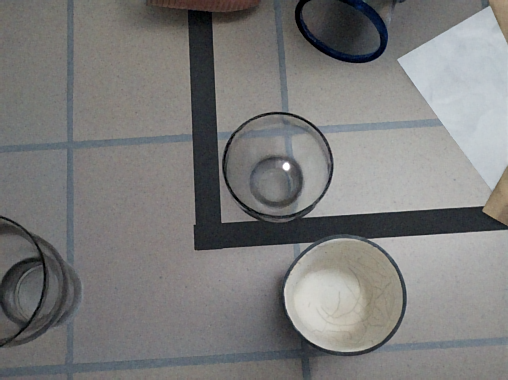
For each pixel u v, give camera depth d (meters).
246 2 0.564
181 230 0.557
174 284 0.547
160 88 0.588
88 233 0.558
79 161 0.573
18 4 0.609
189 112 0.582
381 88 0.586
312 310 0.533
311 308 0.533
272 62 0.593
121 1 0.609
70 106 0.585
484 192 0.563
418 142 0.574
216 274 0.548
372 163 0.570
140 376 0.530
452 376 0.527
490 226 0.556
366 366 0.530
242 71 0.591
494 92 0.583
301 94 0.585
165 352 0.534
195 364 0.532
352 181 0.566
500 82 0.585
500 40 0.595
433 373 0.528
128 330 0.538
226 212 0.561
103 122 0.581
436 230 0.555
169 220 0.560
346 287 0.537
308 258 0.496
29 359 0.534
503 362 0.530
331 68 0.591
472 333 0.535
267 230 0.557
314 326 0.529
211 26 0.601
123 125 0.580
